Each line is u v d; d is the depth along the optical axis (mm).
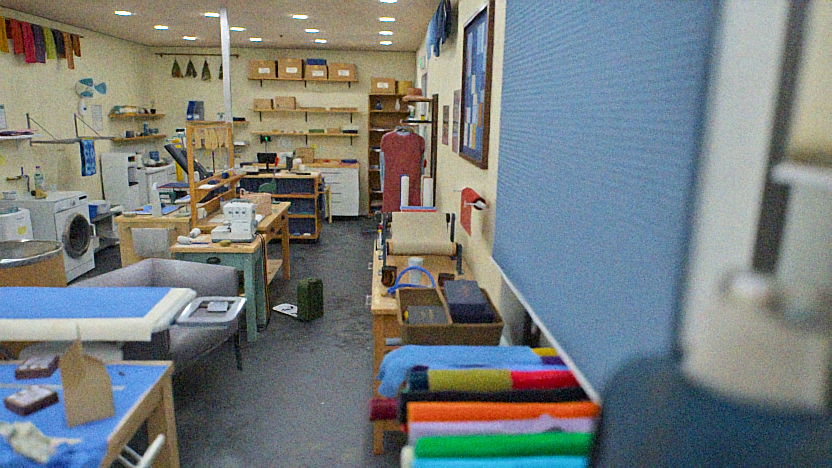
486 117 2724
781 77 727
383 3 4801
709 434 470
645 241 1067
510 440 1304
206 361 3734
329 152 8901
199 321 2167
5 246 3141
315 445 2826
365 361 3800
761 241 767
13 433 1527
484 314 2095
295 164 8387
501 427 1391
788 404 462
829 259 738
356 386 3450
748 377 469
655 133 1031
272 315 4605
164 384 2065
